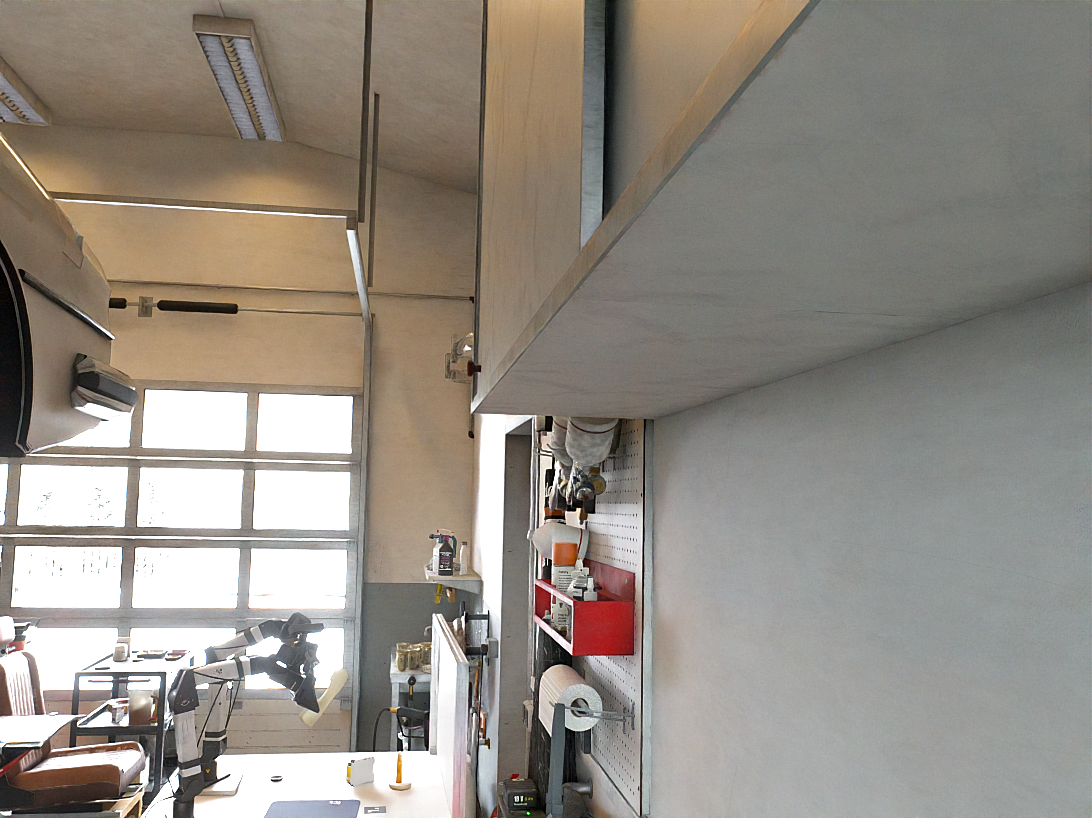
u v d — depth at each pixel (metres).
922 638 0.939
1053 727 0.749
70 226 2.212
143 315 6.609
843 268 0.698
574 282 0.775
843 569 1.110
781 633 1.282
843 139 0.455
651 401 1.611
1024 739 0.783
